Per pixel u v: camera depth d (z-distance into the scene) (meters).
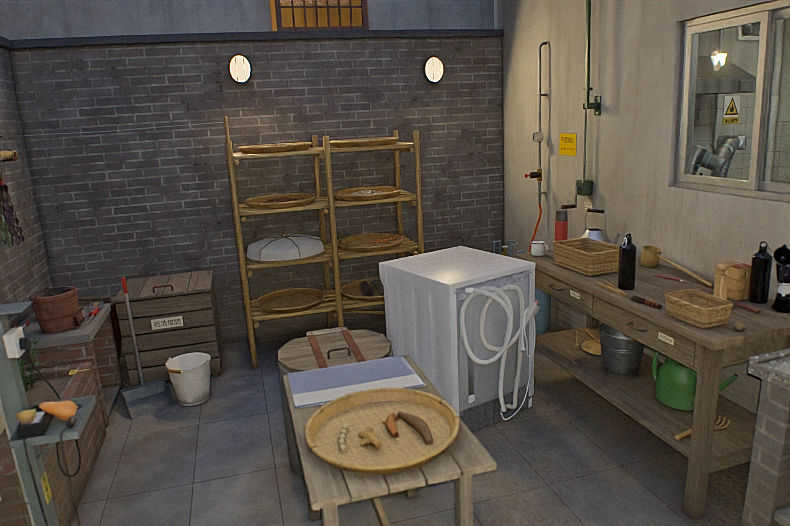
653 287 2.750
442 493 2.598
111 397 3.623
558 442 2.952
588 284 2.856
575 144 3.851
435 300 2.911
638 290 2.717
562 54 3.869
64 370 3.051
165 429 3.279
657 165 3.119
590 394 3.437
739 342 2.110
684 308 2.262
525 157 4.546
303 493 2.647
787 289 2.294
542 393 3.486
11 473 2.097
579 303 2.981
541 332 4.173
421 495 2.592
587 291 2.843
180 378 3.484
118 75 3.948
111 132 4.017
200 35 4.013
